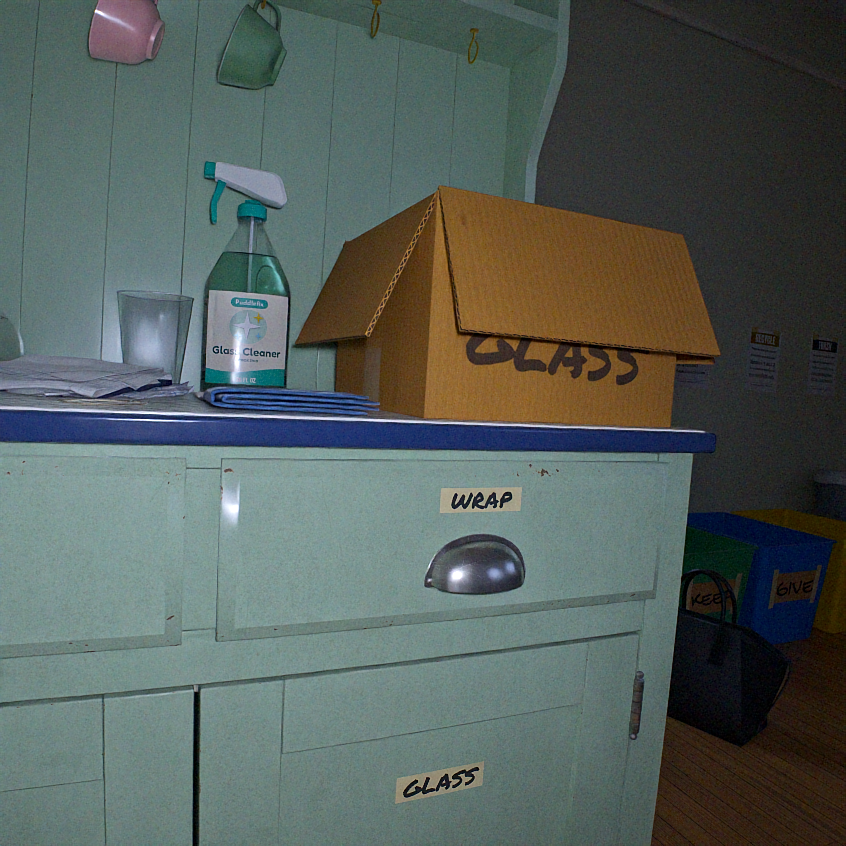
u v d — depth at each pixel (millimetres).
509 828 606
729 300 2857
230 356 731
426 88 908
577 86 2458
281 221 845
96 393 537
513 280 527
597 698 624
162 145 781
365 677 525
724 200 2801
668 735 1662
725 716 1649
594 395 611
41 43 718
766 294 2948
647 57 2578
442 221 536
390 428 497
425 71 905
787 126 2926
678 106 2660
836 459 3248
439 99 917
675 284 606
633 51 2549
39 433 403
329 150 863
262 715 494
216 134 804
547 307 530
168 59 774
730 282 2851
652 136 2618
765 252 2925
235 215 822
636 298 577
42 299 744
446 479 526
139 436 427
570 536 579
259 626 475
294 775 516
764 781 1463
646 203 2631
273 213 840
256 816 498
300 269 861
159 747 465
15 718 425
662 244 621
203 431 443
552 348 587
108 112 753
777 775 1488
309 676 508
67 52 730
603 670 623
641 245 608
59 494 416
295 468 479
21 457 410
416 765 560
